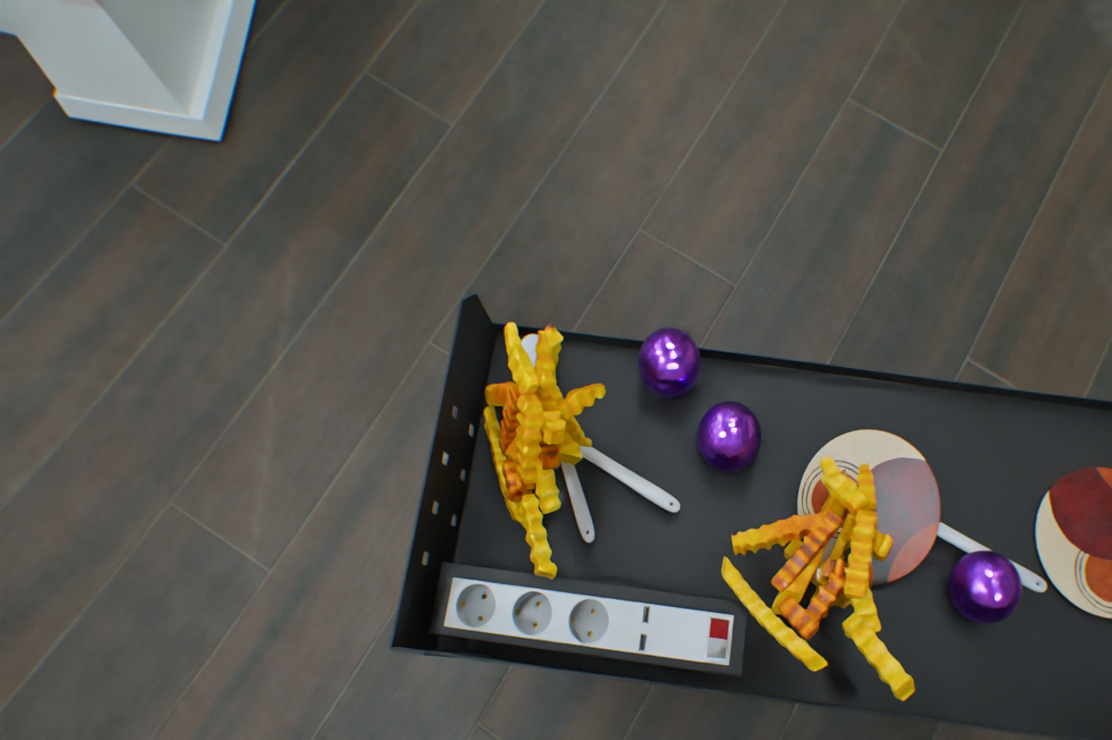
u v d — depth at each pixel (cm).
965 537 39.8
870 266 79.0
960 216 80.6
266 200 80.2
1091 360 76.7
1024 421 42.6
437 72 84.4
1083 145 82.9
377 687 68.0
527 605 37.6
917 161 82.3
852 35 86.3
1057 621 39.8
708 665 35.8
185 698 67.6
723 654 35.9
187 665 68.3
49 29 73.3
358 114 82.9
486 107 83.4
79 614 69.4
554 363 33.1
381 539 71.3
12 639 68.8
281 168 81.1
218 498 72.1
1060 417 42.6
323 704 67.6
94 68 76.1
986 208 80.9
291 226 79.4
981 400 42.8
